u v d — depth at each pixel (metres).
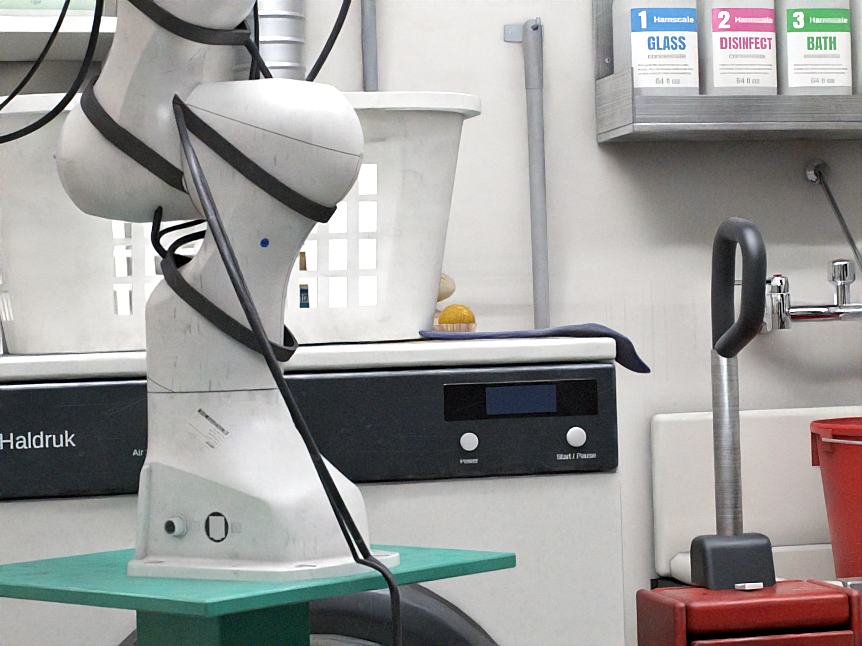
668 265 3.160
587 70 3.133
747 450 3.146
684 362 3.165
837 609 2.444
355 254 2.354
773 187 3.200
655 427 3.119
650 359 3.153
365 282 2.648
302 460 1.666
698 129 2.997
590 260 3.132
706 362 3.173
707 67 3.045
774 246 3.200
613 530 2.235
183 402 1.678
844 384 3.225
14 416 2.087
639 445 3.148
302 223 1.689
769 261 3.198
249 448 1.657
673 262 3.162
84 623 2.106
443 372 2.189
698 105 2.997
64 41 2.760
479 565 1.707
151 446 1.699
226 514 1.640
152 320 1.698
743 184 3.189
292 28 2.931
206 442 1.664
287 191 1.661
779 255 3.201
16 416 2.087
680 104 2.991
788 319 3.101
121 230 2.587
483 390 2.197
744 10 3.038
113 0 2.972
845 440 2.853
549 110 3.119
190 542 1.659
